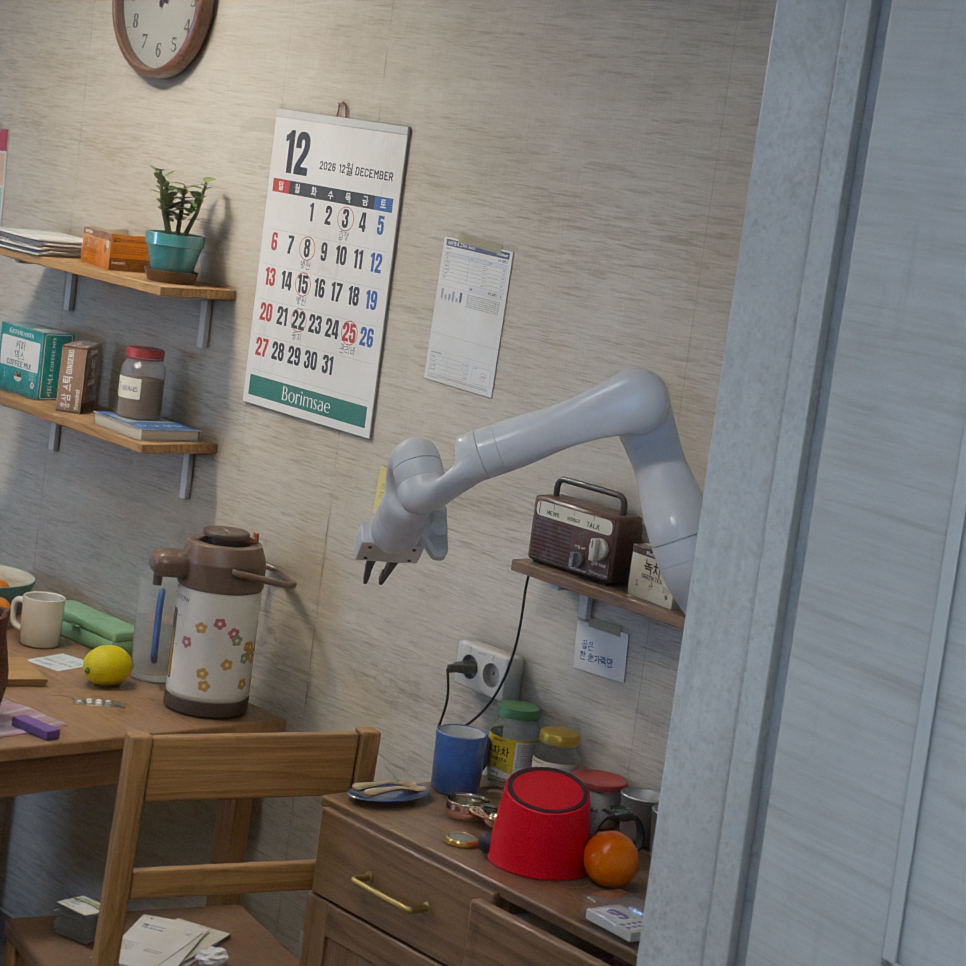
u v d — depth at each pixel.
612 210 3.536
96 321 4.618
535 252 3.664
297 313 4.116
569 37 3.613
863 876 1.555
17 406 4.517
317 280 4.074
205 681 4.011
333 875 3.395
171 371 4.420
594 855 3.169
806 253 1.666
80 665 4.270
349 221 4.008
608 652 3.529
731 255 3.354
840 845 1.574
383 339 3.945
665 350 3.449
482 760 3.524
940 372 1.512
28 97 4.820
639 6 3.500
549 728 3.541
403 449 3.154
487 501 3.741
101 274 4.299
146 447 4.196
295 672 4.117
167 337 4.431
